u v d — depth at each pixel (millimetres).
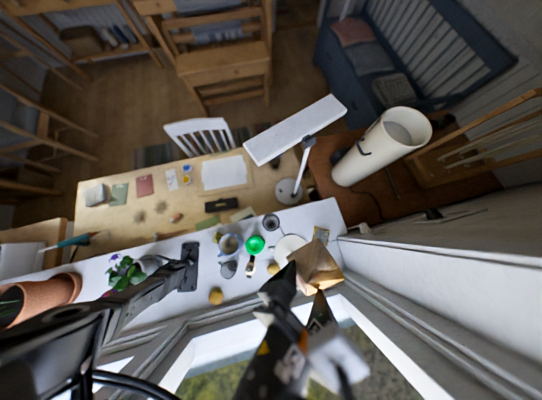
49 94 1980
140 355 340
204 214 779
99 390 268
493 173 718
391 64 1437
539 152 383
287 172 847
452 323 220
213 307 499
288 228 575
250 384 121
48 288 450
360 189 694
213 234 568
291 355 134
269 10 1313
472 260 180
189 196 806
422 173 668
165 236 748
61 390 166
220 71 1375
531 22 826
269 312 150
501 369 155
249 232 571
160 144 1763
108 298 233
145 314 496
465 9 1013
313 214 590
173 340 388
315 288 245
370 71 1415
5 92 1174
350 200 679
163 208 788
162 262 536
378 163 461
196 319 463
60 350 158
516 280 150
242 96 1780
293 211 594
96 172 1668
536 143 625
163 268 412
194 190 816
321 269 226
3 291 420
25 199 1579
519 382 144
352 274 474
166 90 2004
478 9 980
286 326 140
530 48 843
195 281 514
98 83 2036
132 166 1683
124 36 1881
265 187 822
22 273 658
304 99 1966
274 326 155
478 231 269
